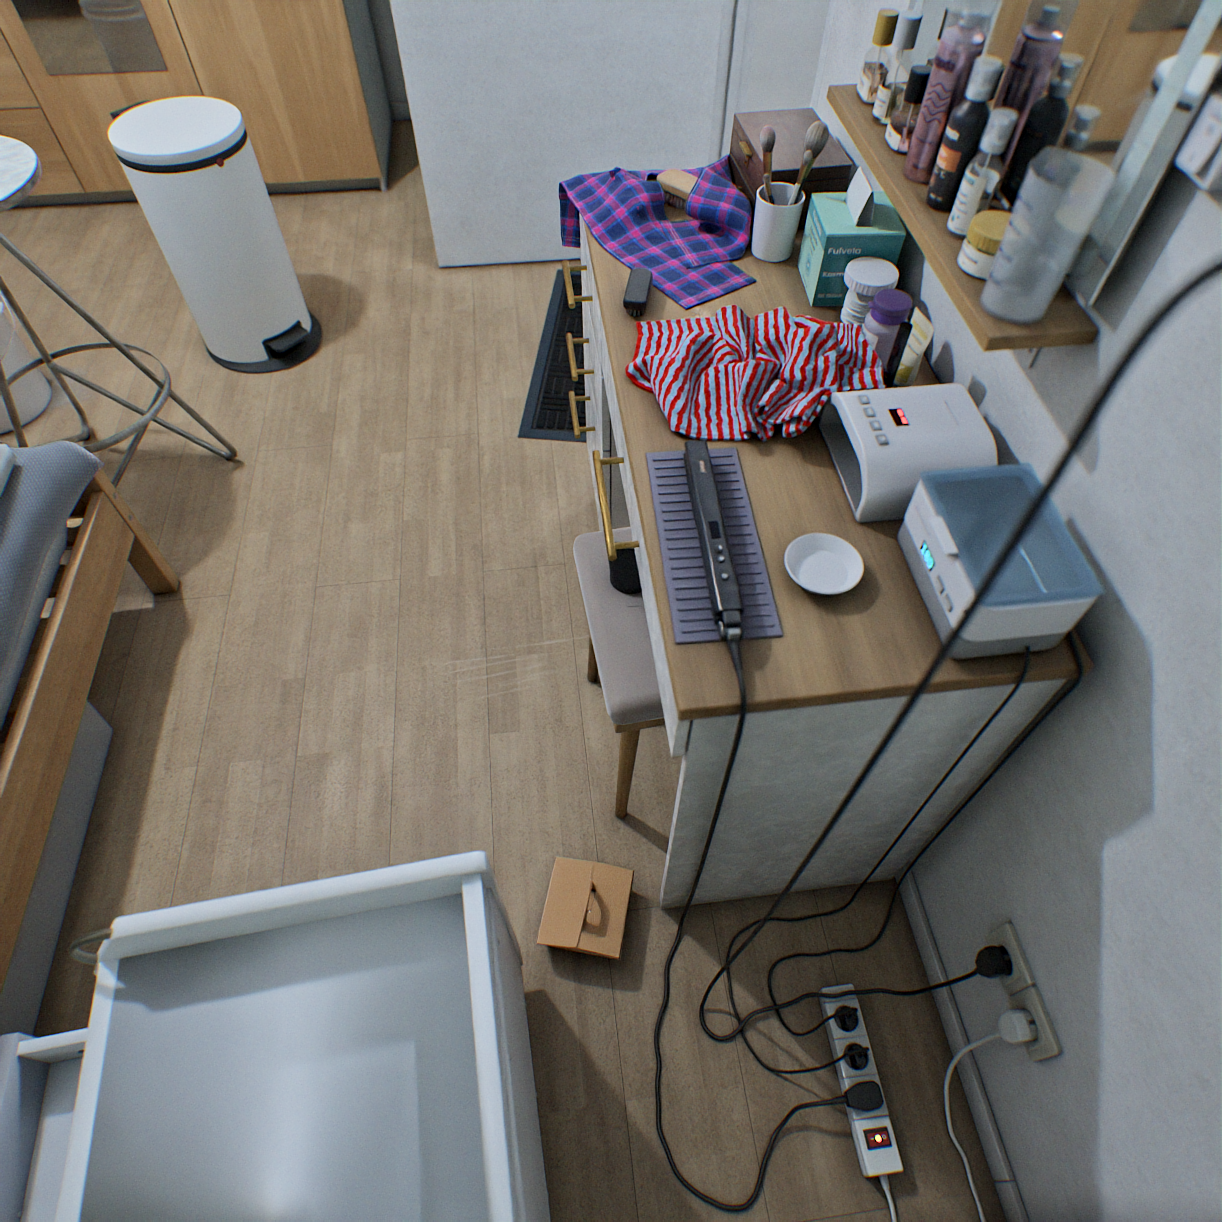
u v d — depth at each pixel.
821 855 1.336
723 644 0.897
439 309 2.525
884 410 1.002
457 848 1.530
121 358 2.366
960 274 0.902
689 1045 1.341
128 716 1.684
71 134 2.649
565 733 1.673
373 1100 0.878
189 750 1.641
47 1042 1.105
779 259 1.336
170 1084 0.884
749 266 1.333
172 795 1.585
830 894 1.488
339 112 2.698
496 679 1.747
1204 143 0.665
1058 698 0.924
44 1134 1.112
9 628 1.317
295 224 2.802
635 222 1.372
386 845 1.532
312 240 2.745
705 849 1.194
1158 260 0.760
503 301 2.553
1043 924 1.056
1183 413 0.748
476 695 1.723
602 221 1.384
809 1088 1.307
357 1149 0.852
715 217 1.351
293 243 2.733
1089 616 0.907
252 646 1.789
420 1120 0.867
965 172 0.901
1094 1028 0.970
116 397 2.003
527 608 1.858
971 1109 1.286
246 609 1.847
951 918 1.318
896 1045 1.345
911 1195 1.227
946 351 1.161
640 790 1.602
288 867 1.505
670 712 0.935
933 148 0.982
